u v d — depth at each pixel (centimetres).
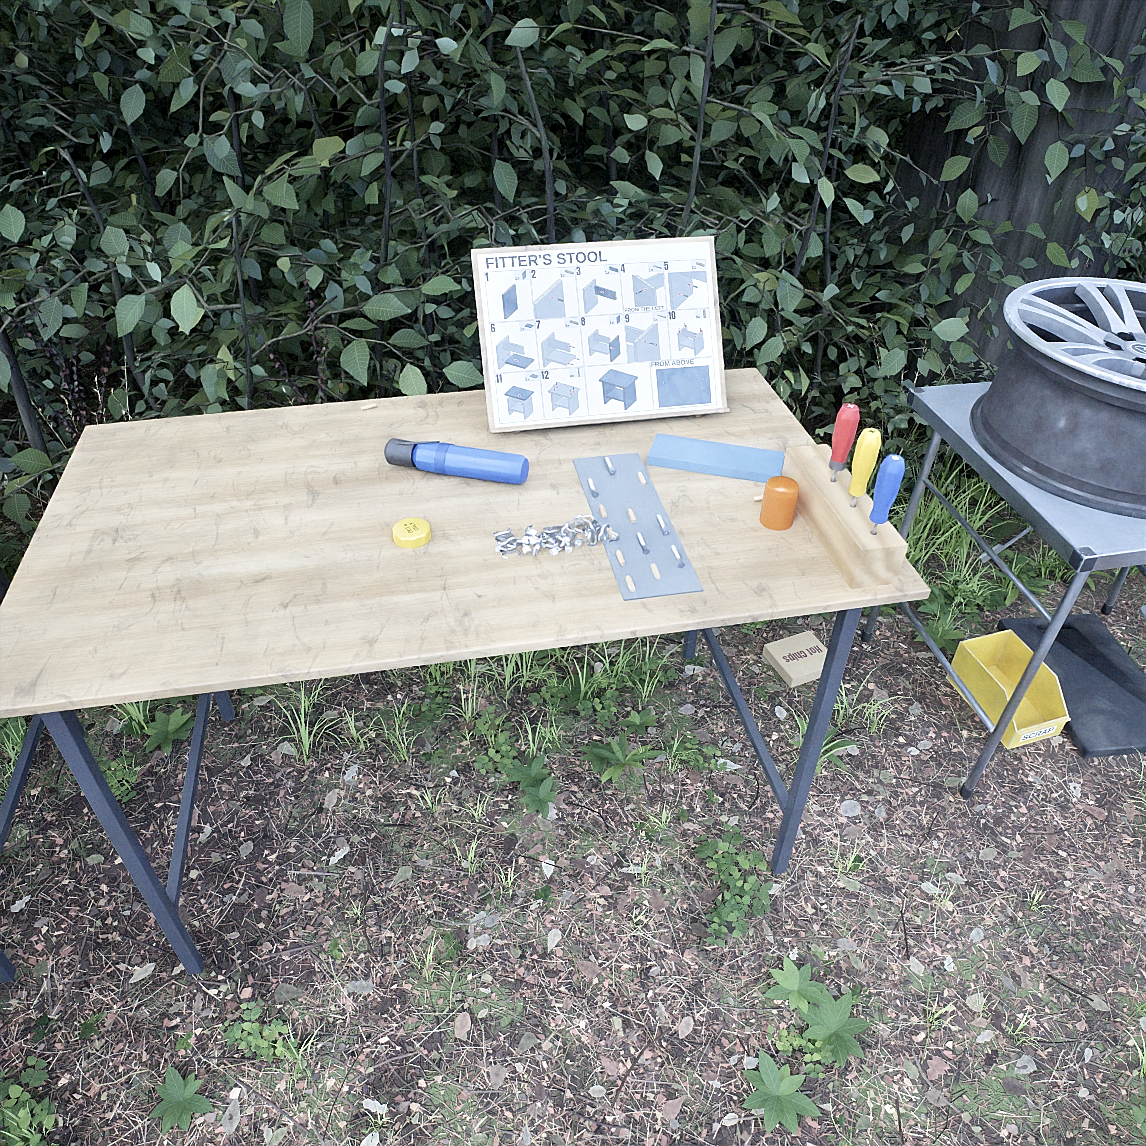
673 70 188.1
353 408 164.1
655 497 141.3
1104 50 206.5
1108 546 142.9
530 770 192.0
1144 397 139.0
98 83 190.1
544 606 120.8
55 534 132.6
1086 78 208.7
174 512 137.4
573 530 133.8
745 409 165.2
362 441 154.7
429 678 214.3
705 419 162.0
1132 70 209.8
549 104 292.9
